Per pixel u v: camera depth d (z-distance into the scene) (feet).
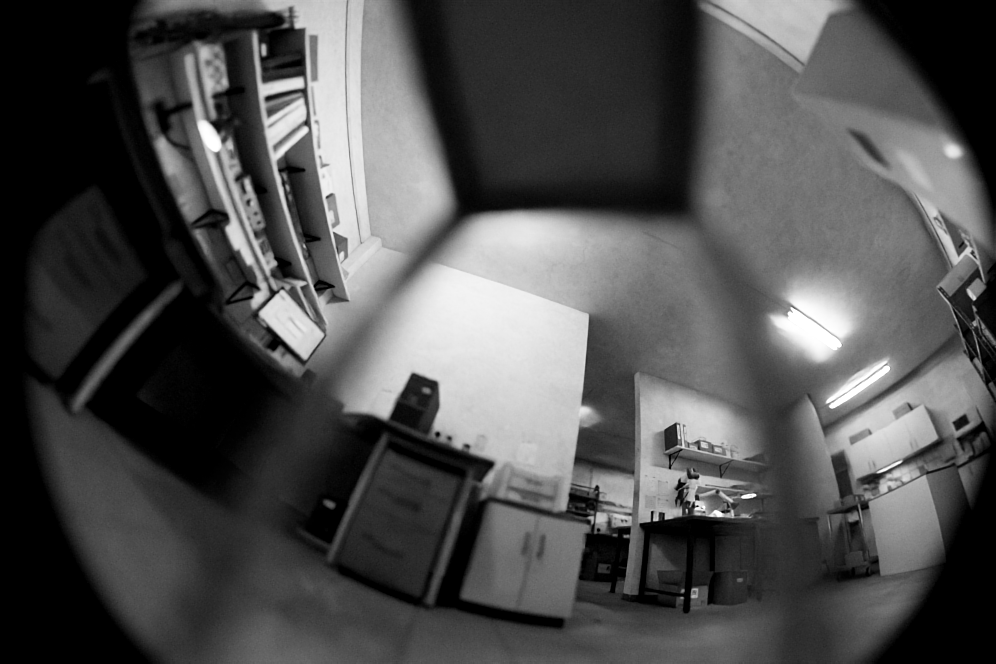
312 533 3.093
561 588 3.319
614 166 1.131
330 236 6.054
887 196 3.203
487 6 0.712
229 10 1.473
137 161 1.002
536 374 7.709
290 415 0.560
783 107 3.486
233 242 3.336
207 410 4.167
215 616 0.214
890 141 0.945
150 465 1.493
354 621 1.530
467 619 2.619
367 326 0.787
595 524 16.837
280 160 4.448
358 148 6.824
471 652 1.682
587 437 17.549
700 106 0.742
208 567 0.270
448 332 7.980
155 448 1.950
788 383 0.415
